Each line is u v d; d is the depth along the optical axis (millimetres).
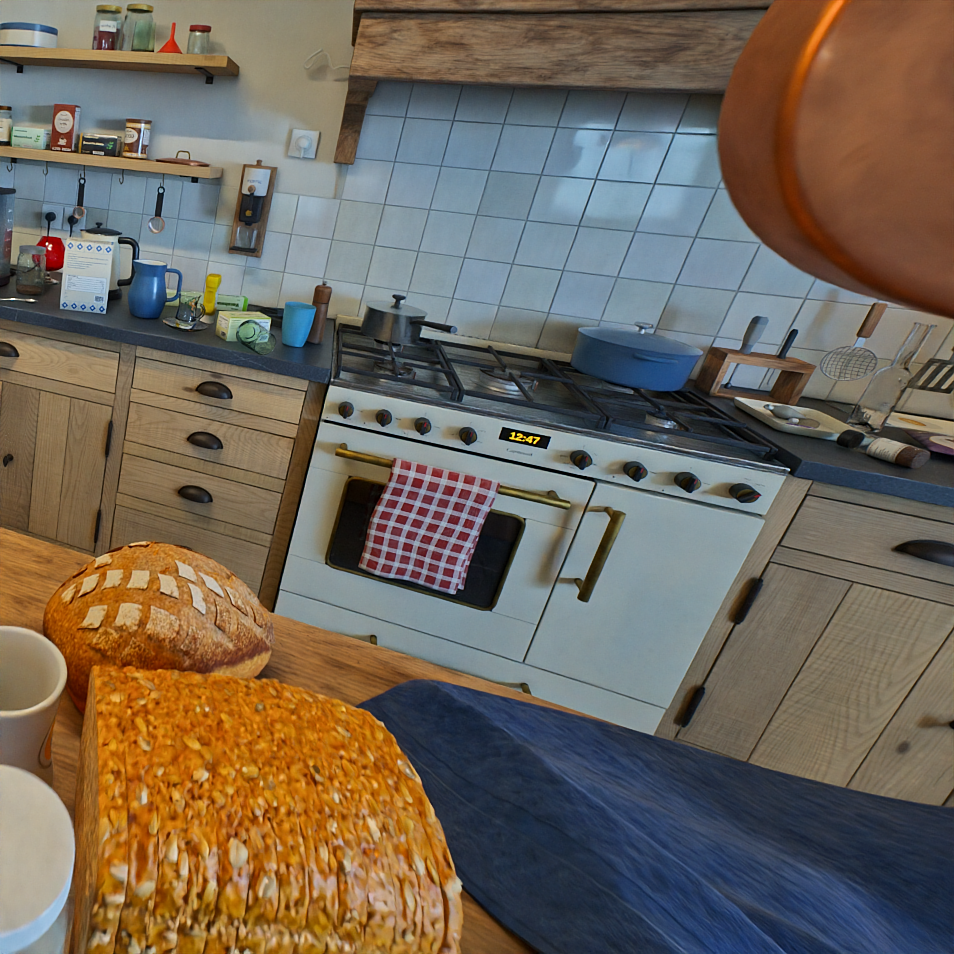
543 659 1685
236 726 419
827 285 1746
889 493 1352
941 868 512
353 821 371
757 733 1579
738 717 1584
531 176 1913
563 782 527
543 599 1646
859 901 500
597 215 1879
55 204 2504
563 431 1536
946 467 1417
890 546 1396
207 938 361
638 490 1515
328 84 2057
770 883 490
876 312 1683
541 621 1662
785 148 300
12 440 2172
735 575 1481
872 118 286
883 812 566
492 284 2023
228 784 381
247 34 2105
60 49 2110
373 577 1795
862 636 1455
